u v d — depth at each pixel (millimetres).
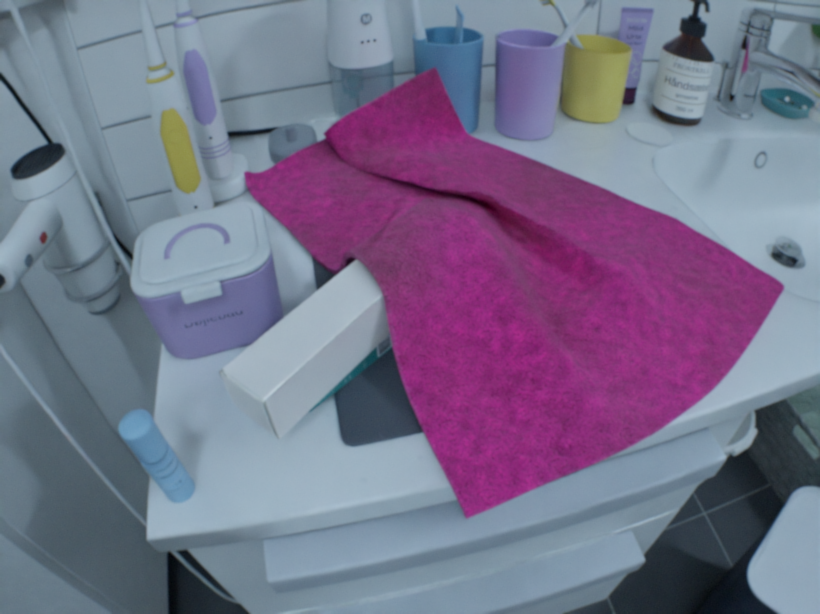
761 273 396
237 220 349
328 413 323
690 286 386
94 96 522
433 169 481
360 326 310
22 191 465
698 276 394
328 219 457
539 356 318
